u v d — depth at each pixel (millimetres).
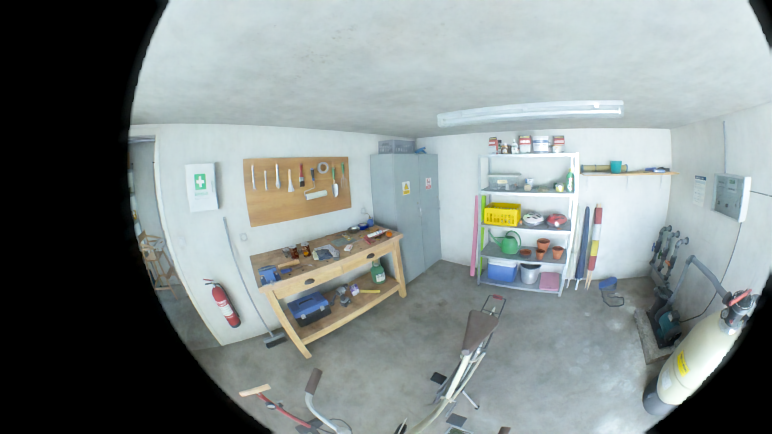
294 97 702
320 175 1648
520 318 1506
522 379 736
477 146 2634
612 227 1813
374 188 2255
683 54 242
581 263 1809
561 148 2010
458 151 2768
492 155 2109
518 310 1641
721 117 462
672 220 1262
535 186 2290
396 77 696
